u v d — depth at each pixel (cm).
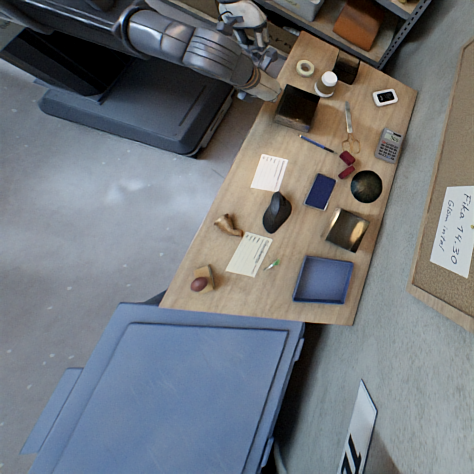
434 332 48.1
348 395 67.2
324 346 95.8
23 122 116.9
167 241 131.8
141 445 63.3
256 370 76.3
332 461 62.2
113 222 124.1
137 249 126.2
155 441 64.4
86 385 61.8
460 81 75.5
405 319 57.6
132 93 117.1
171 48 38.3
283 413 108.9
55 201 116.8
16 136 115.1
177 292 62.9
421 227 62.9
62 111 108.2
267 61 54.5
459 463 34.7
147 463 63.2
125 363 64.6
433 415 41.3
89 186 122.7
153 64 122.8
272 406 77.3
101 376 63.1
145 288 124.9
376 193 90.7
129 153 131.5
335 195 85.2
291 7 129.2
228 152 151.8
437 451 38.3
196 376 70.1
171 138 120.7
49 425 58.4
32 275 109.8
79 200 120.3
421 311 53.7
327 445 67.1
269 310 70.8
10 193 111.3
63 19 35.5
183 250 134.0
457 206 54.2
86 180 122.6
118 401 62.9
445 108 80.5
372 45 151.9
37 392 104.8
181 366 69.1
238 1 53.0
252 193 74.3
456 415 37.8
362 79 98.5
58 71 91.4
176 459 65.5
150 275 126.5
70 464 57.9
